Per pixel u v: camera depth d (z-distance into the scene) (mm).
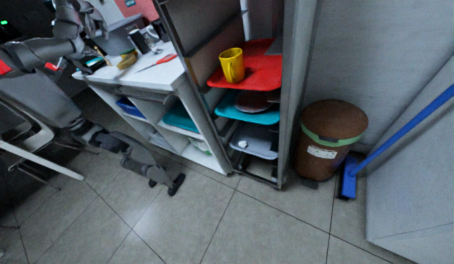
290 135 847
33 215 1460
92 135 733
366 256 732
